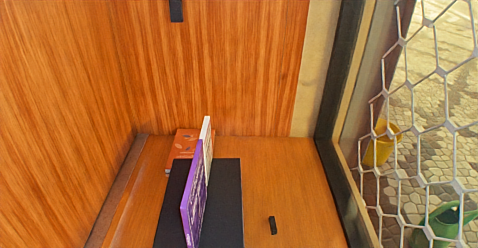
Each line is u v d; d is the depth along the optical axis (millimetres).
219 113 978
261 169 894
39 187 496
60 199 562
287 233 705
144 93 934
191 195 483
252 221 734
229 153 956
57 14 536
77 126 632
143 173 873
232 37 817
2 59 399
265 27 799
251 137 1031
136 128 1023
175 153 898
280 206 775
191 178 492
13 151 430
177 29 805
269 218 723
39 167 497
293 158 939
